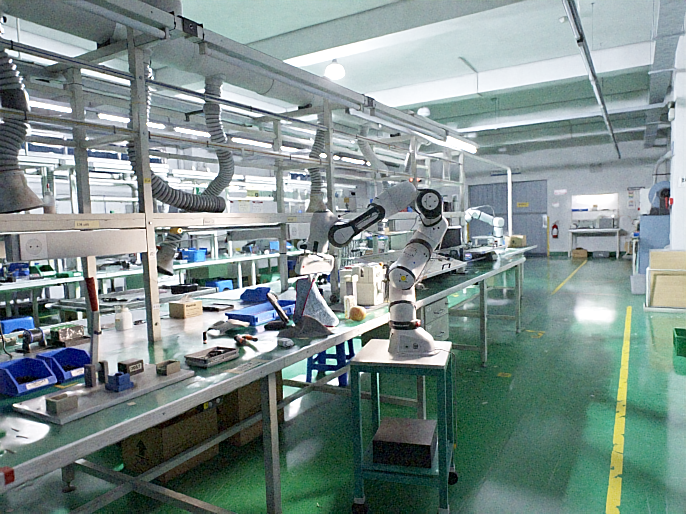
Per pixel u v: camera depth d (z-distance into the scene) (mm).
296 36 5702
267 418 1717
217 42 1894
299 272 2121
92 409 1229
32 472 983
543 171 14968
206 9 5069
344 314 2426
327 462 2608
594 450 2630
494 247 4671
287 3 5001
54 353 1582
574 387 3595
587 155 14337
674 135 6477
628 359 4227
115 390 1343
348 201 3938
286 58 5797
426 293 3012
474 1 4673
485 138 13506
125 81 6515
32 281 4688
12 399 1357
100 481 2499
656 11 5549
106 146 2253
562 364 4156
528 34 6107
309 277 2196
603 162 14147
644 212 7987
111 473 2227
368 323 2212
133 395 1330
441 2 4830
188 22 1763
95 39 1957
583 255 14166
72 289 8527
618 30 6086
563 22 5643
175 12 2193
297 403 3482
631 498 2177
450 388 2294
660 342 4733
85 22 1866
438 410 1964
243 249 7852
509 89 7537
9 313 5769
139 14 1600
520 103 9844
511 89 7541
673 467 2426
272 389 1718
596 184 14283
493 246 4526
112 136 2020
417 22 4968
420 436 2132
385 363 2010
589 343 4793
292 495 2303
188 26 1763
